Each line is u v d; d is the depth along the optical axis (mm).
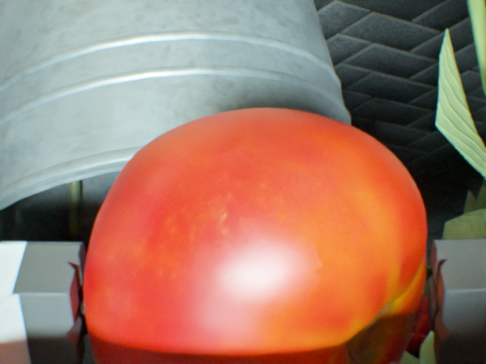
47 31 430
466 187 3683
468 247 197
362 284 181
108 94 409
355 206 182
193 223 179
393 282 188
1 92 438
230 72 416
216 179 181
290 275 176
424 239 196
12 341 190
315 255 176
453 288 187
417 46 2656
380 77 2794
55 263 195
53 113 414
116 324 186
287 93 426
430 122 3114
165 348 181
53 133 411
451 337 192
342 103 461
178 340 179
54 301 189
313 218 178
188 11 424
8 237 501
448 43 289
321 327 180
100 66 414
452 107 284
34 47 431
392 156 197
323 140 188
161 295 179
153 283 180
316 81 444
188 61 414
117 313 186
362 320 185
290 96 426
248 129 190
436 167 3469
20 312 190
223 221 177
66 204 535
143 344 183
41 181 403
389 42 2619
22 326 191
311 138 188
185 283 177
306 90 436
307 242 176
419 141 3240
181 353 180
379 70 2756
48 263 195
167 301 179
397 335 203
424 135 3199
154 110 404
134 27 420
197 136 191
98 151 401
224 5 431
